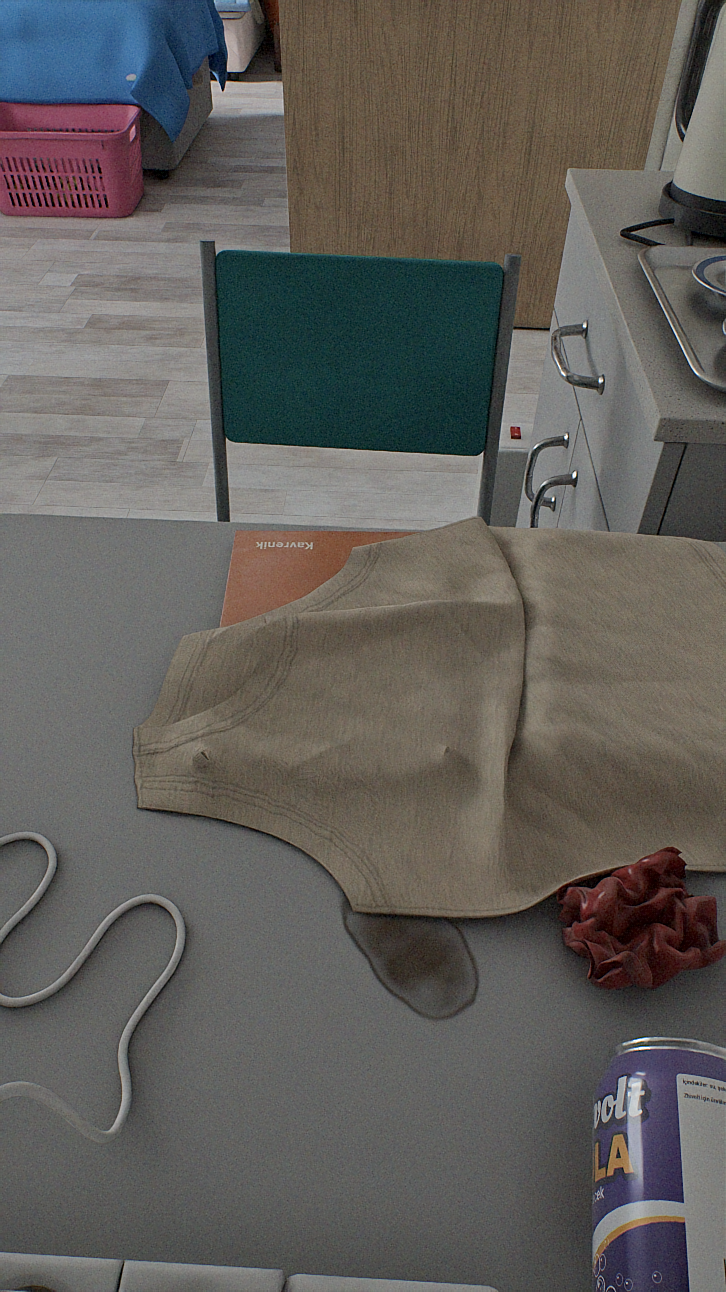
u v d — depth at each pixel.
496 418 0.907
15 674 0.530
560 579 0.564
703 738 0.472
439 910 0.420
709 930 0.406
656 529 0.744
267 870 0.438
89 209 3.093
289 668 0.516
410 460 2.042
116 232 3.022
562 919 0.420
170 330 2.499
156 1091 0.364
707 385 0.696
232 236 3.011
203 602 0.579
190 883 0.432
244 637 0.523
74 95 3.122
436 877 0.433
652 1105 0.307
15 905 0.423
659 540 0.598
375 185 2.285
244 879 0.434
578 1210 0.336
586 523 0.941
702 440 0.672
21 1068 0.370
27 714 0.508
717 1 0.899
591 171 1.071
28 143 2.927
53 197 3.063
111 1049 0.376
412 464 2.030
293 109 2.175
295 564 0.592
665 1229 0.280
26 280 2.728
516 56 2.057
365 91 2.134
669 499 0.721
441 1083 0.368
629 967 0.379
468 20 2.015
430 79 2.104
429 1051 0.377
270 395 0.914
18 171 3.278
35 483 1.954
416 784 0.466
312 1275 0.293
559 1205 0.337
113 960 0.404
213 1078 0.368
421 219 2.336
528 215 2.307
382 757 0.473
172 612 0.571
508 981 0.400
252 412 0.925
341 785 0.466
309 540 0.610
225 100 4.258
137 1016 0.382
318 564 0.592
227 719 0.491
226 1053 0.375
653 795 0.461
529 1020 0.387
